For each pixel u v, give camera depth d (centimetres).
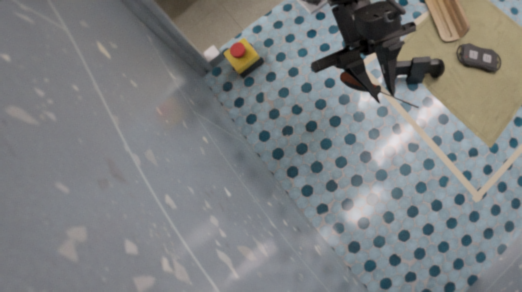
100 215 12.7
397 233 71.8
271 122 78.0
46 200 10.7
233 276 20.7
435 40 83.8
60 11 23.1
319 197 73.7
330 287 42.1
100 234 12.0
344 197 73.8
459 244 71.1
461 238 71.4
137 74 31.6
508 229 71.8
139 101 27.2
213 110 62.3
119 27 36.1
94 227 11.9
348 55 42.7
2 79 13.0
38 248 9.3
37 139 12.3
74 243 10.5
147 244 14.5
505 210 73.0
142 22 52.1
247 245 27.6
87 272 10.1
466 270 69.5
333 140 77.0
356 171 75.3
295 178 74.7
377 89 48.4
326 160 75.9
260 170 63.5
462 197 73.8
